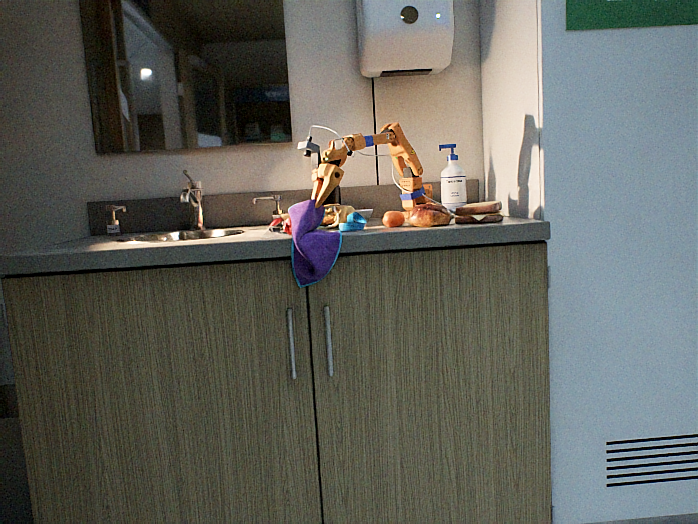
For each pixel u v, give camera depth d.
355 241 1.273
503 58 1.591
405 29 1.611
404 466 1.358
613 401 1.459
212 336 1.293
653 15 1.349
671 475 1.493
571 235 1.401
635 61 1.361
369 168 1.817
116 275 1.263
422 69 1.700
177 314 1.282
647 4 1.346
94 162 1.762
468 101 1.813
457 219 1.377
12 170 1.749
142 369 1.291
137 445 1.311
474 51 1.796
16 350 1.269
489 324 1.331
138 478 1.320
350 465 1.350
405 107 1.802
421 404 1.343
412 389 1.337
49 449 1.299
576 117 1.368
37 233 1.776
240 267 1.279
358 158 1.812
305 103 1.781
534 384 1.355
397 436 1.349
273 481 1.342
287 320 1.262
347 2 1.754
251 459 1.332
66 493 1.314
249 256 1.262
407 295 1.310
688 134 1.390
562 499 1.482
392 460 1.355
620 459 1.478
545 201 1.387
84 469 1.310
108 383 1.290
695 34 1.363
